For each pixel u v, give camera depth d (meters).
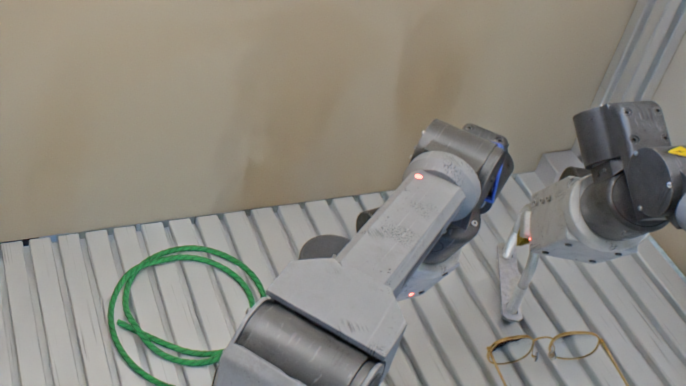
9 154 1.101
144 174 1.154
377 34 1.063
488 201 0.809
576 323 1.076
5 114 1.061
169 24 1.012
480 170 0.749
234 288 1.130
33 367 1.059
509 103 1.165
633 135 0.806
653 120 0.809
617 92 1.135
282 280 0.625
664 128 0.806
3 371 1.056
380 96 1.126
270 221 1.206
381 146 1.182
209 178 1.175
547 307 1.097
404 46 1.080
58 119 1.077
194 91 1.079
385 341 0.587
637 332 1.064
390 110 1.143
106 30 1.005
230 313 1.105
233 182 1.186
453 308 1.098
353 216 1.208
